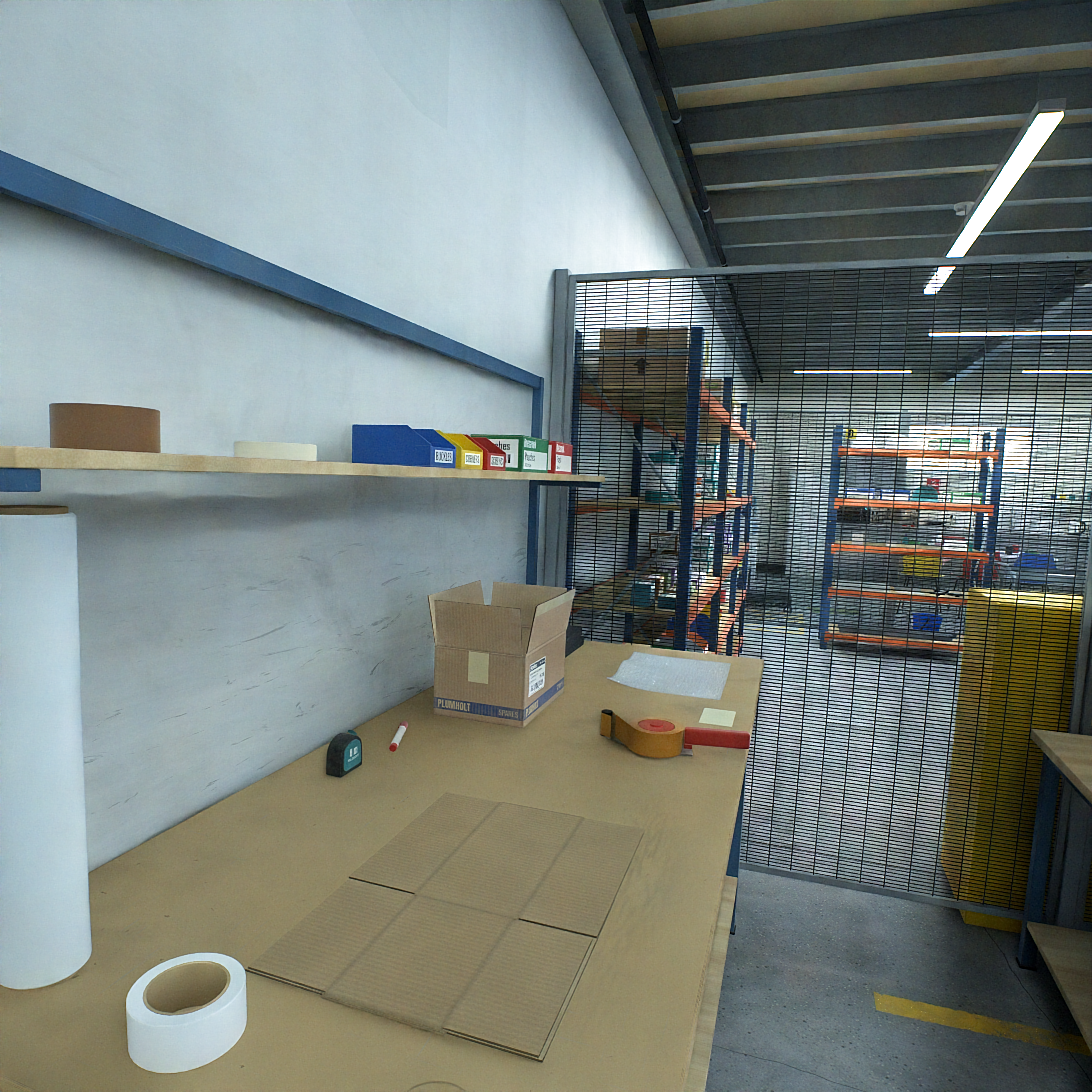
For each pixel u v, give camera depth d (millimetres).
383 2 1521
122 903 906
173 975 723
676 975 816
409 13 1621
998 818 2398
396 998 753
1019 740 2361
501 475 1581
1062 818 2280
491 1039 702
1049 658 2270
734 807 1254
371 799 1233
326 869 1009
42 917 735
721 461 3845
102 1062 658
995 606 2391
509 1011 741
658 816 1210
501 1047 697
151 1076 646
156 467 725
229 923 877
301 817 1158
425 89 1712
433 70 1740
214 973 732
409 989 767
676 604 2715
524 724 1617
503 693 1619
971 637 2673
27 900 727
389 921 885
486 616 1599
